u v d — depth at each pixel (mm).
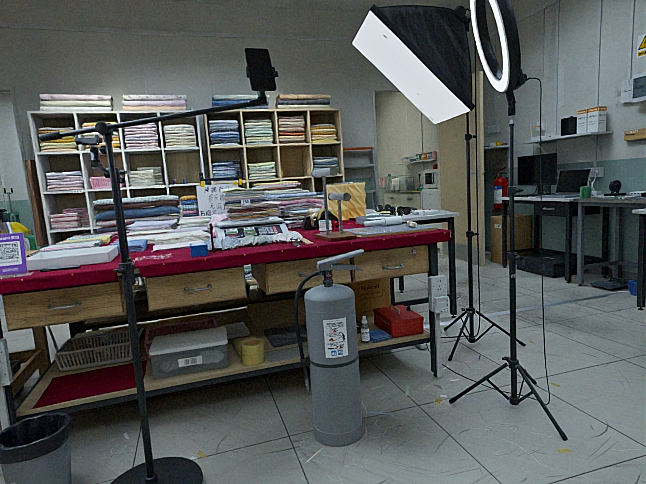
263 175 4561
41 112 3881
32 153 4198
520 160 4591
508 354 2494
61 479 1527
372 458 1653
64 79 4208
